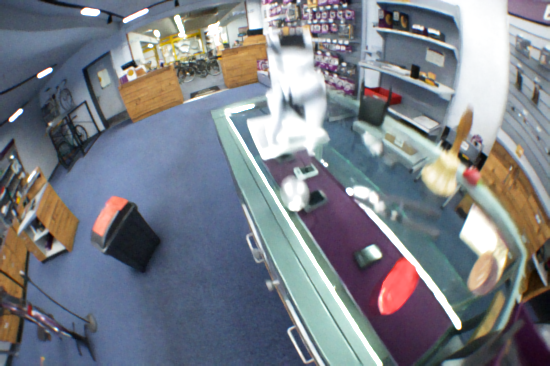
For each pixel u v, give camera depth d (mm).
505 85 469
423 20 978
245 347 778
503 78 455
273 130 264
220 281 1090
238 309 952
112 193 1847
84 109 3213
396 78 1705
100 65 2936
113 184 1983
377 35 1642
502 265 115
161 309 926
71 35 803
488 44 415
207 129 2713
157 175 1998
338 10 1694
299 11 2388
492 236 164
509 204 585
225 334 836
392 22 1306
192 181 1848
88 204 1737
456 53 822
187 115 3338
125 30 2639
